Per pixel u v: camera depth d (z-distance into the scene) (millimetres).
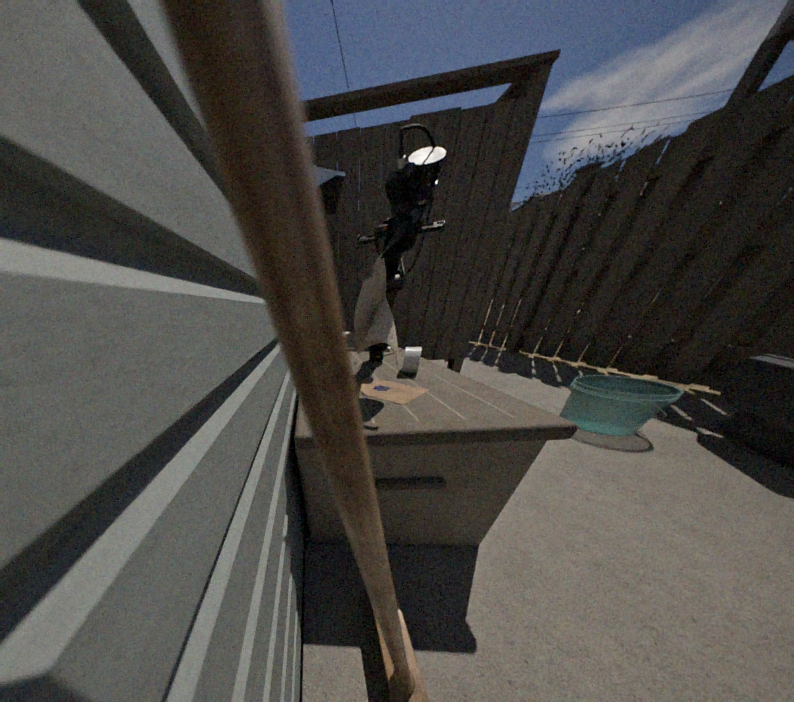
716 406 1209
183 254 179
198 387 155
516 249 2443
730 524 650
